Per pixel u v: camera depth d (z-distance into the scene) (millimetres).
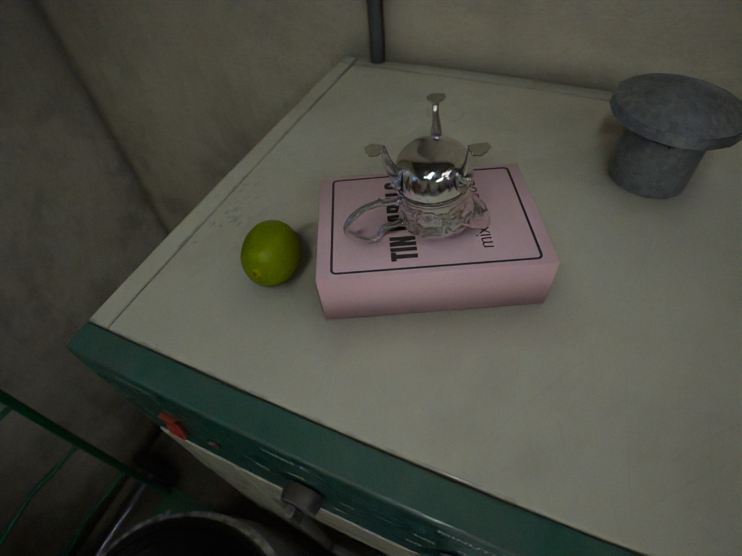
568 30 616
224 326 421
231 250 487
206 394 376
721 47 550
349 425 349
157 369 395
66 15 1006
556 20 613
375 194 438
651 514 291
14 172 1080
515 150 566
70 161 1212
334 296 388
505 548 286
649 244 447
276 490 542
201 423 398
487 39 673
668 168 457
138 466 1630
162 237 1617
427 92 678
